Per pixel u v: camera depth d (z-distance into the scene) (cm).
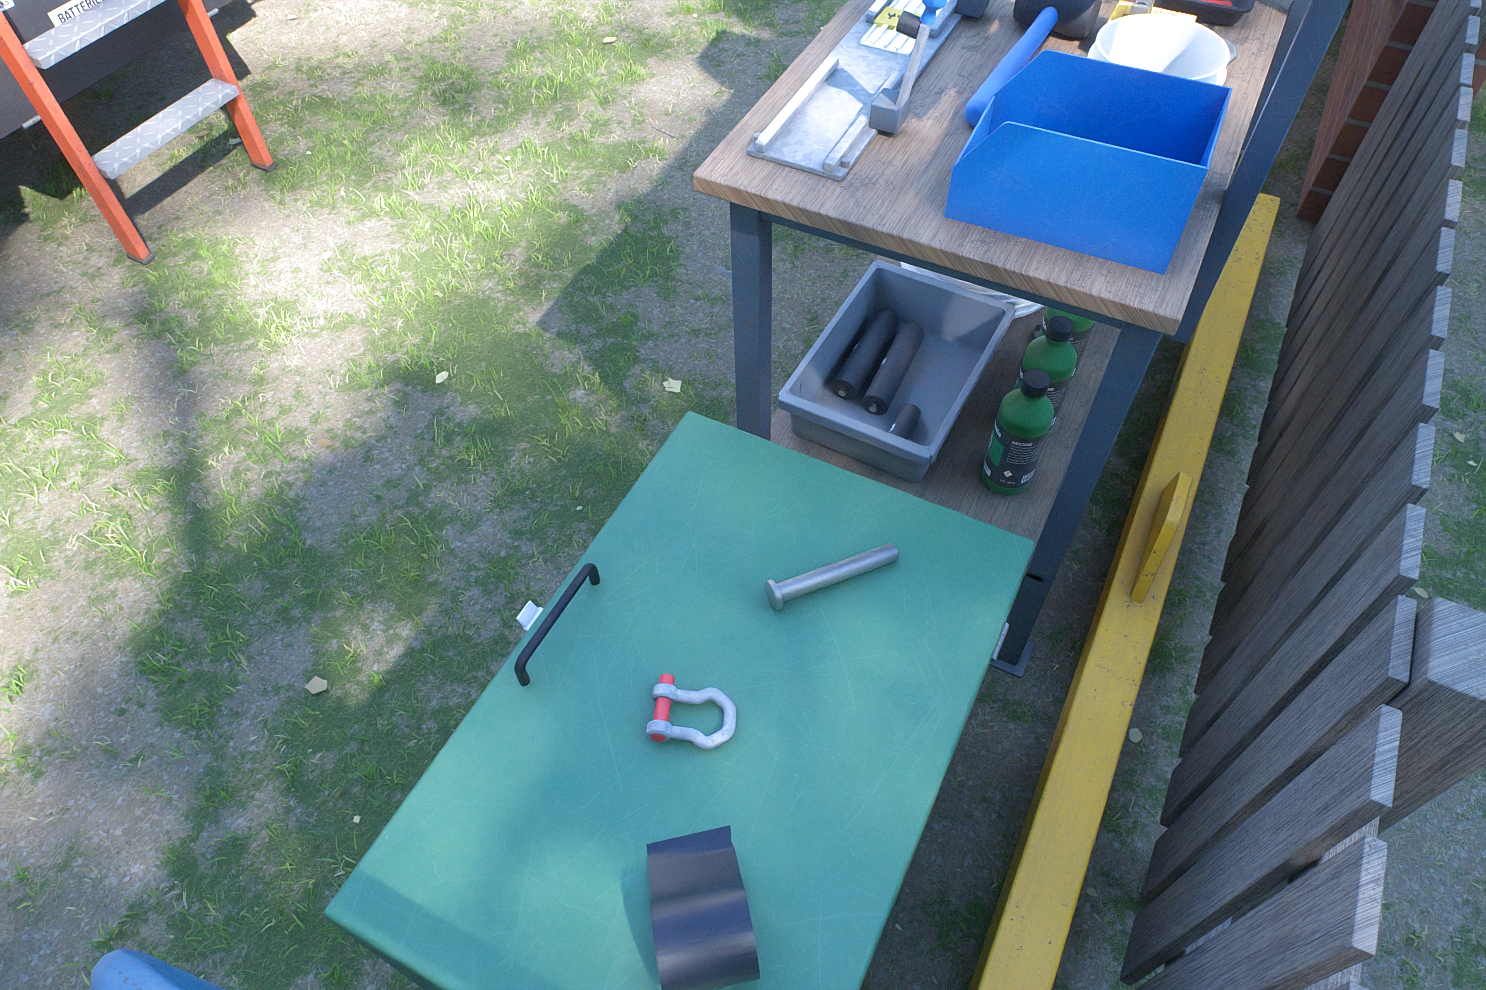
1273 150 100.4
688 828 94.5
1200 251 102.1
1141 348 104.2
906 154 113.3
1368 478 109.4
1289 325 201.8
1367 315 137.6
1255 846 96.5
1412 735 84.6
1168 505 146.1
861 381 159.6
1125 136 106.3
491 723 101.4
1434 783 87.8
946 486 150.5
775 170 111.8
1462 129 131.5
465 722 101.5
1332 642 97.9
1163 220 95.6
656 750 99.4
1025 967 118.4
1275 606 125.3
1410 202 137.7
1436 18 173.3
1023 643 155.0
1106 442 116.2
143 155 213.7
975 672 104.2
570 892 91.1
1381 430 109.9
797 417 152.5
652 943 88.3
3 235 234.1
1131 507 171.6
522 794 96.8
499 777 97.9
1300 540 125.7
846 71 122.9
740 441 124.2
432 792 97.0
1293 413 162.3
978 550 113.7
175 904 139.3
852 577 111.6
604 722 101.3
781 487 119.6
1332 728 89.7
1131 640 145.1
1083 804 130.3
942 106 119.3
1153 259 99.2
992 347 154.6
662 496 119.1
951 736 99.9
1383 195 158.2
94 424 196.8
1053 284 99.8
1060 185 97.6
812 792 96.5
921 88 121.8
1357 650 90.5
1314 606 111.7
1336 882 75.9
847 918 89.4
